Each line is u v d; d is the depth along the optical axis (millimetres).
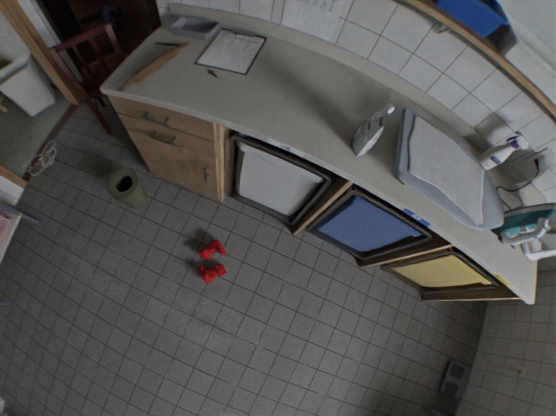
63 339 1436
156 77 762
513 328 1143
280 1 639
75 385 1388
